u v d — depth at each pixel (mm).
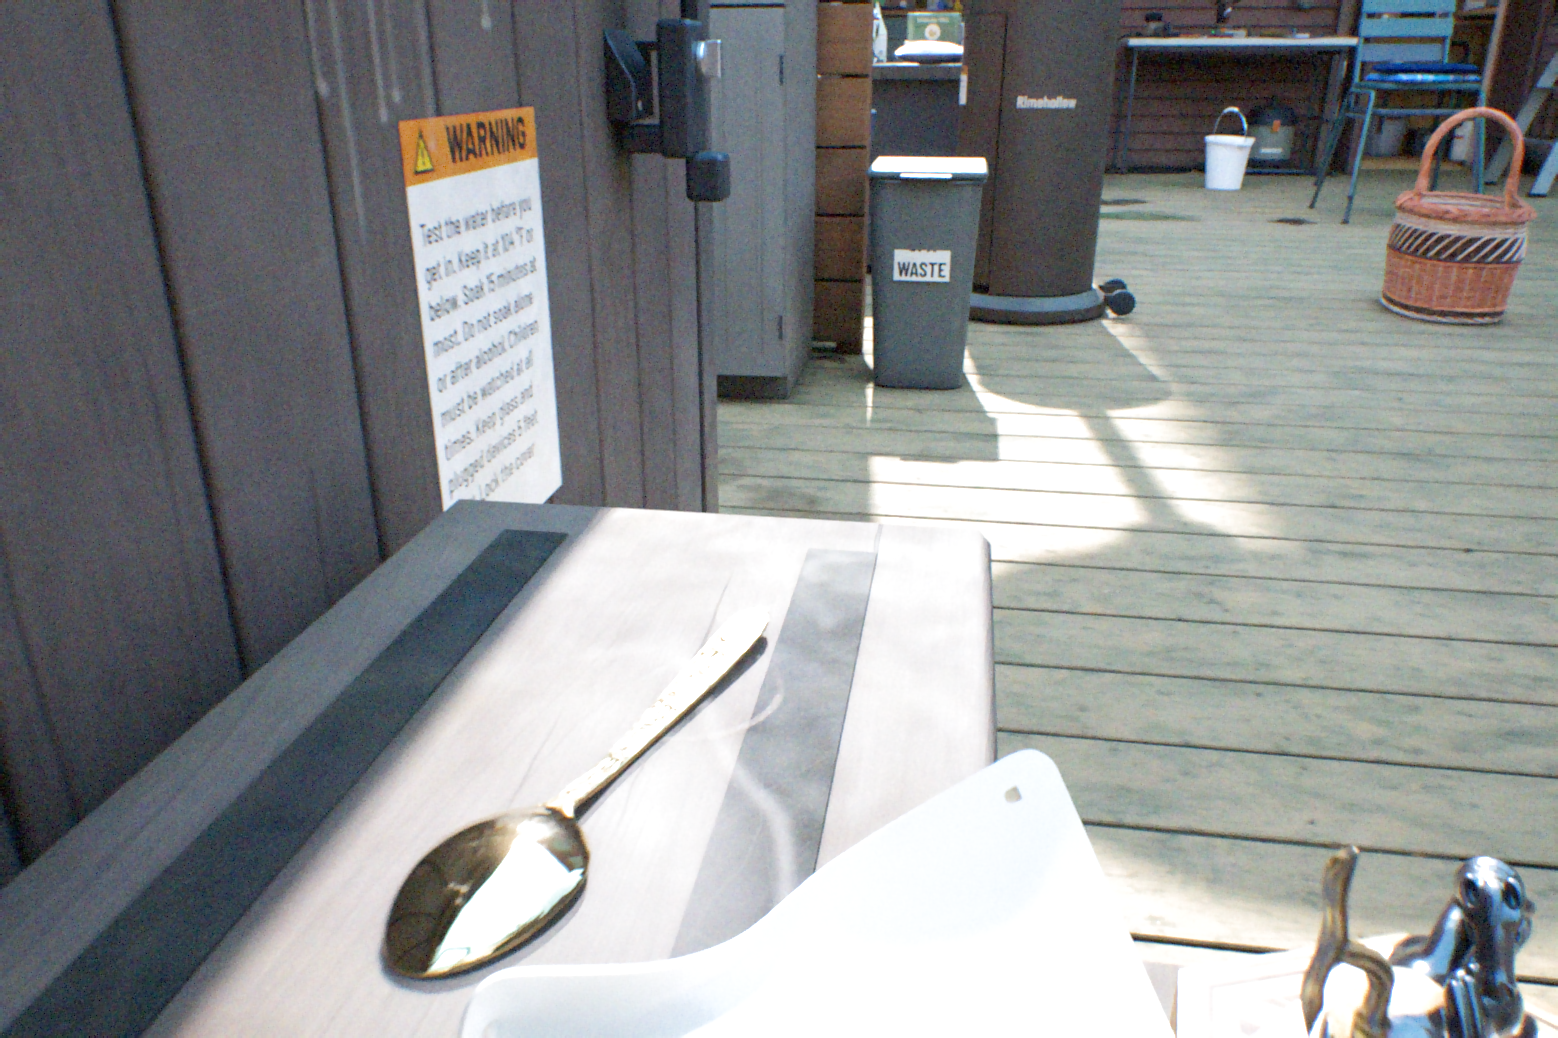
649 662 385
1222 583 1525
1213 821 1050
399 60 507
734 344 2246
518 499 678
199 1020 242
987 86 2864
